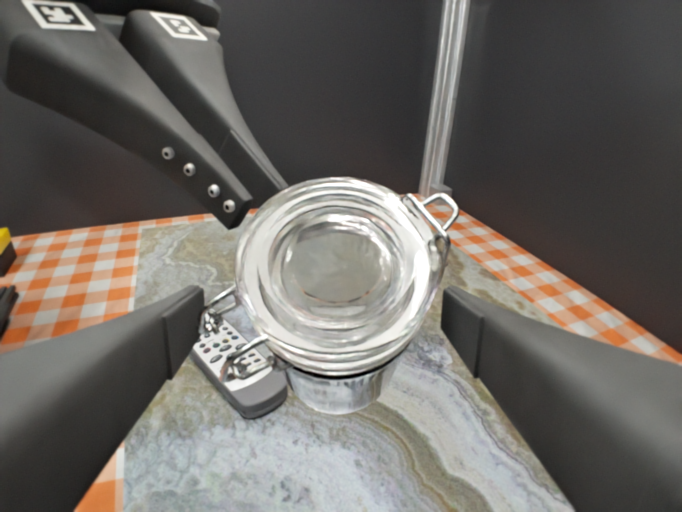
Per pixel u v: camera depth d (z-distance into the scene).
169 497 0.279
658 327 0.475
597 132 0.524
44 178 0.616
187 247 0.636
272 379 0.369
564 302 0.549
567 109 0.564
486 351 0.083
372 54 0.732
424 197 0.906
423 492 0.296
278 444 0.330
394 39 0.733
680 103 0.407
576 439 0.050
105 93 0.107
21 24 0.098
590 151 0.540
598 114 0.517
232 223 0.119
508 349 0.073
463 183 0.829
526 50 0.614
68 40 0.105
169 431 0.332
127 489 0.280
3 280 0.519
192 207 0.744
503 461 0.321
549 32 0.564
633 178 0.485
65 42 0.104
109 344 0.063
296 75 0.700
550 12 0.553
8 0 0.100
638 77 0.450
